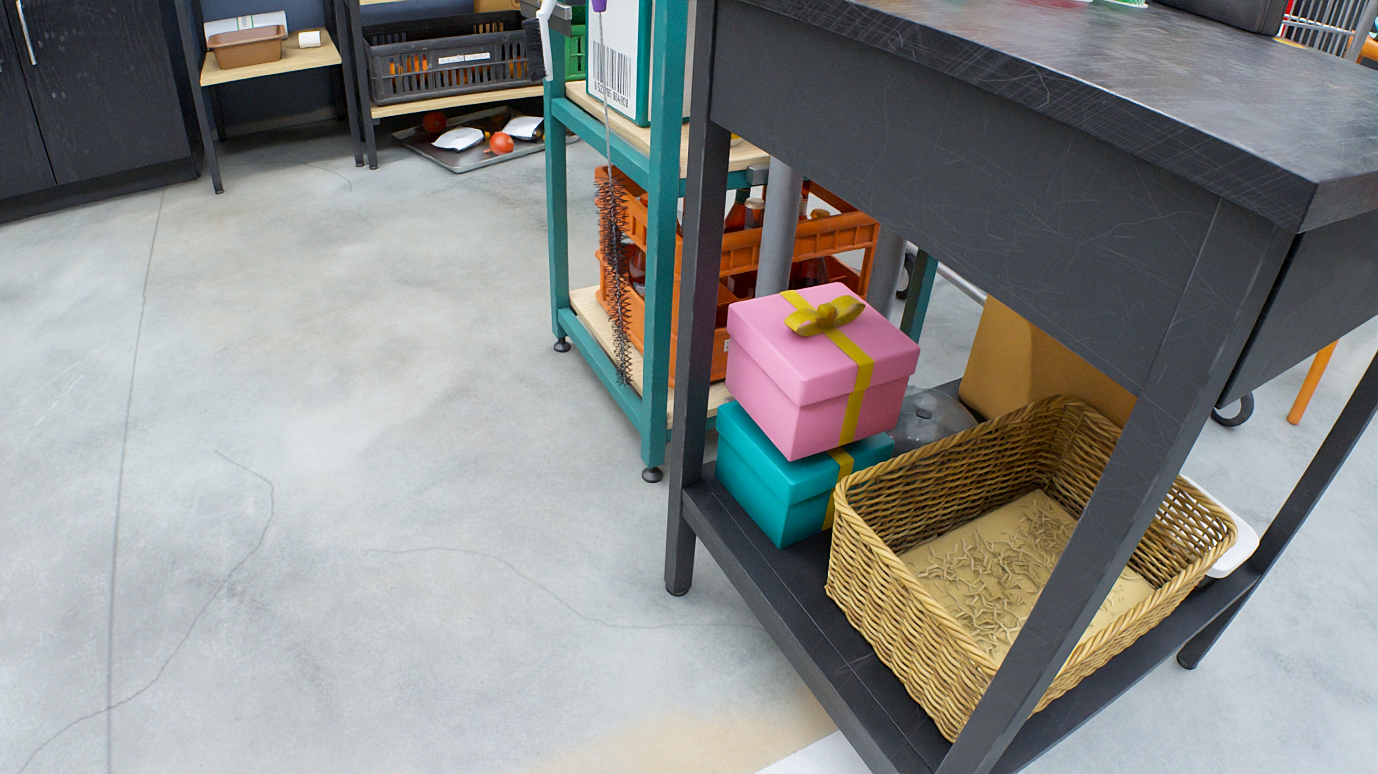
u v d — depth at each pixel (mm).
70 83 1707
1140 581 752
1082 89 313
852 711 658
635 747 824
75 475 1083
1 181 1730
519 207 1954
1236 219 276
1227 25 650
